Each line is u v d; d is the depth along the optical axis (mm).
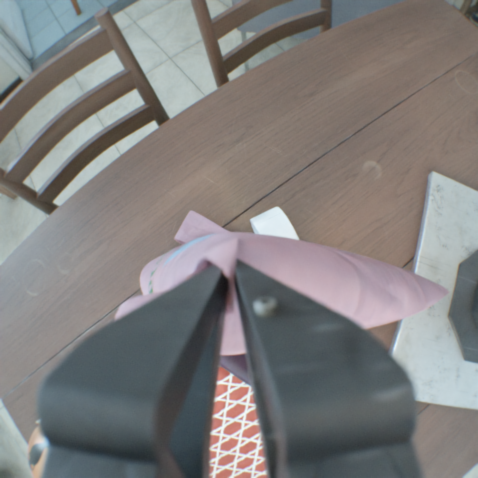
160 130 538
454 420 421
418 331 439
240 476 427
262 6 635
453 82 535
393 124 520
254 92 543
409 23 569
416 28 565
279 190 507
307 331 57
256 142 524
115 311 486
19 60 1351
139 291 490
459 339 423
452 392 416
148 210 513
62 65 473
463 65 543
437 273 453
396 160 508
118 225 511
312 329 58
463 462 400
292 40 1434
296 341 54
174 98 1398
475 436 409
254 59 1418
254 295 77
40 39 1589
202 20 565
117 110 1407
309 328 58
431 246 461
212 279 90
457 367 423
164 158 528
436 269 454
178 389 50
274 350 52
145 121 729
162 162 527
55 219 521
